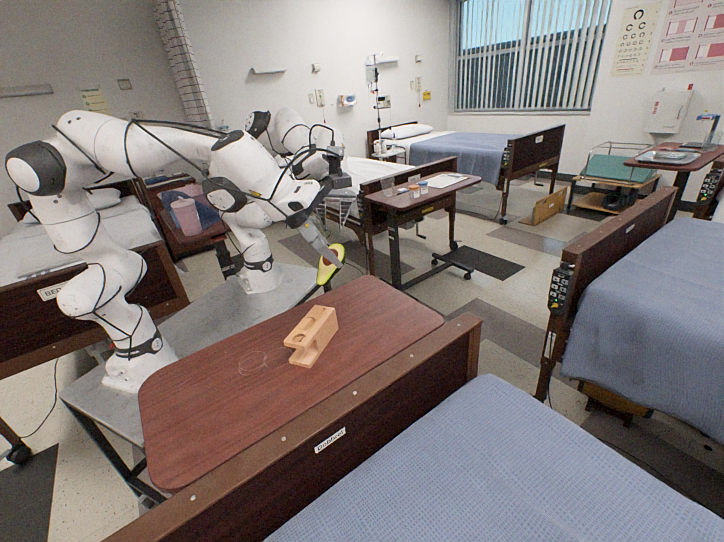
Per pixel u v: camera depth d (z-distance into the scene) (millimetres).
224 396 786
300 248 3432
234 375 842
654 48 3007
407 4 4435
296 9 3693
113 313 901
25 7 2598
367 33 4253
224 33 3389
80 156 698
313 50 3943
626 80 3240
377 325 954
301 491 674
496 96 4659
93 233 845
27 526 1347
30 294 1424
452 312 2255
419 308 1003
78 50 2840
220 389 806
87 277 854
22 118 2786
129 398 996
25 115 2790
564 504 583
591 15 3558
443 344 791
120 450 1604
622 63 3218
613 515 562
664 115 3041
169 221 1992
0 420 1526
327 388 774
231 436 691
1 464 1607
